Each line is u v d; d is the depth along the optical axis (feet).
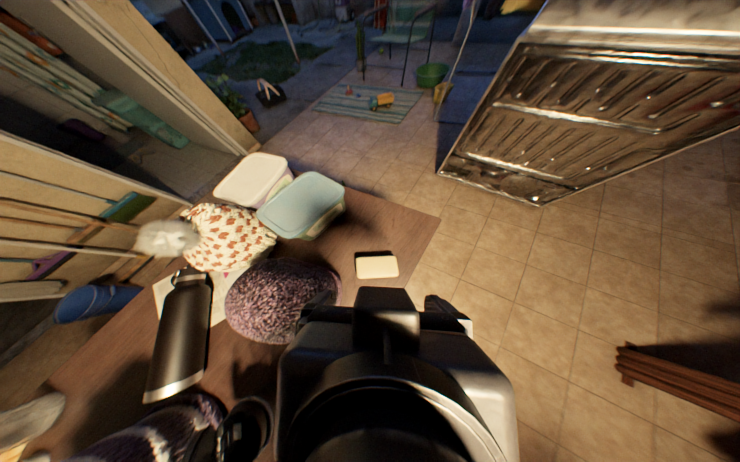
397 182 4.565
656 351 2.564
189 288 1.151
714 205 3.339
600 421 2.333
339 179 4.873
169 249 0.834
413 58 7.412
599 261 3.167
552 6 1.634
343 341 0.256
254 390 1.011
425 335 0.274
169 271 1.444
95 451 0.709
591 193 3.757
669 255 3.071
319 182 1.249
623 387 2.442
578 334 2.756
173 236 0.828
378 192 4.500
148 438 0.761
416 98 6.068
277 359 1.065
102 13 2.671
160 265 4.357
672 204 3.444
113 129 8.041
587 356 2.630
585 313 2.862
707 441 2.153
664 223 3.310
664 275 2.952
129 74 3.633
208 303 1.211
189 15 10.944
